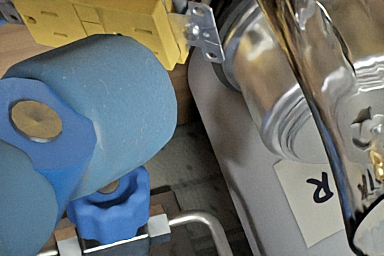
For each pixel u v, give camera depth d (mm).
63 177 97
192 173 492
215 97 421
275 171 381
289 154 329
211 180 490
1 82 101
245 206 402
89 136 101
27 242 92
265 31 310
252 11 312
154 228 380
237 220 477
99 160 105
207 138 505
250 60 317
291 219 371
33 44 403
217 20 330
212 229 385
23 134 97
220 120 418
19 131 97
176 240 464
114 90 107
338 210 357
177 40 321
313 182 367
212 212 479
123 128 108
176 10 316
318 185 365
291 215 371
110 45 113
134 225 343
